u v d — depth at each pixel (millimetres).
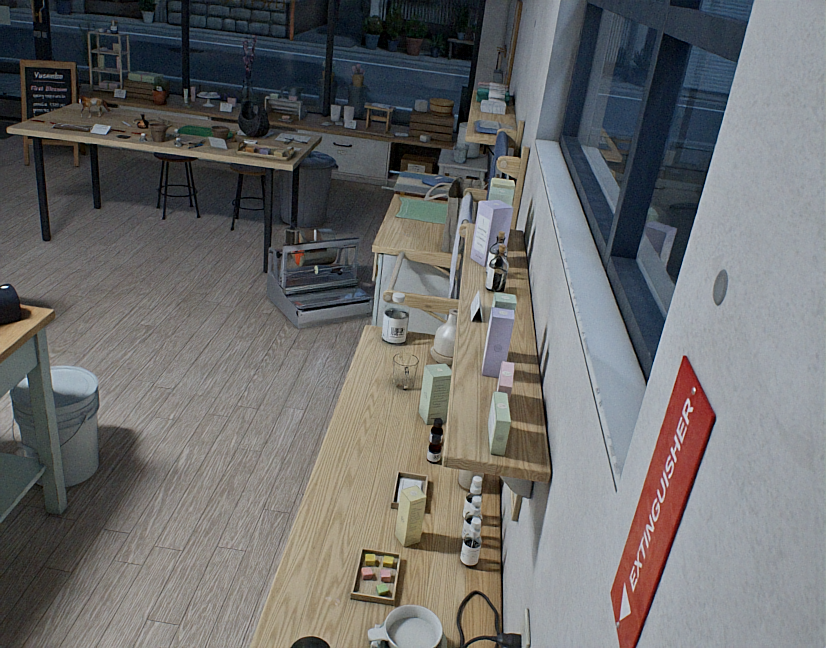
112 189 5943
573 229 1477
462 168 5646
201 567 2543
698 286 593
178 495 2851
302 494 2935
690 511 541
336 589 1458
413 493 1551
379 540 1592
